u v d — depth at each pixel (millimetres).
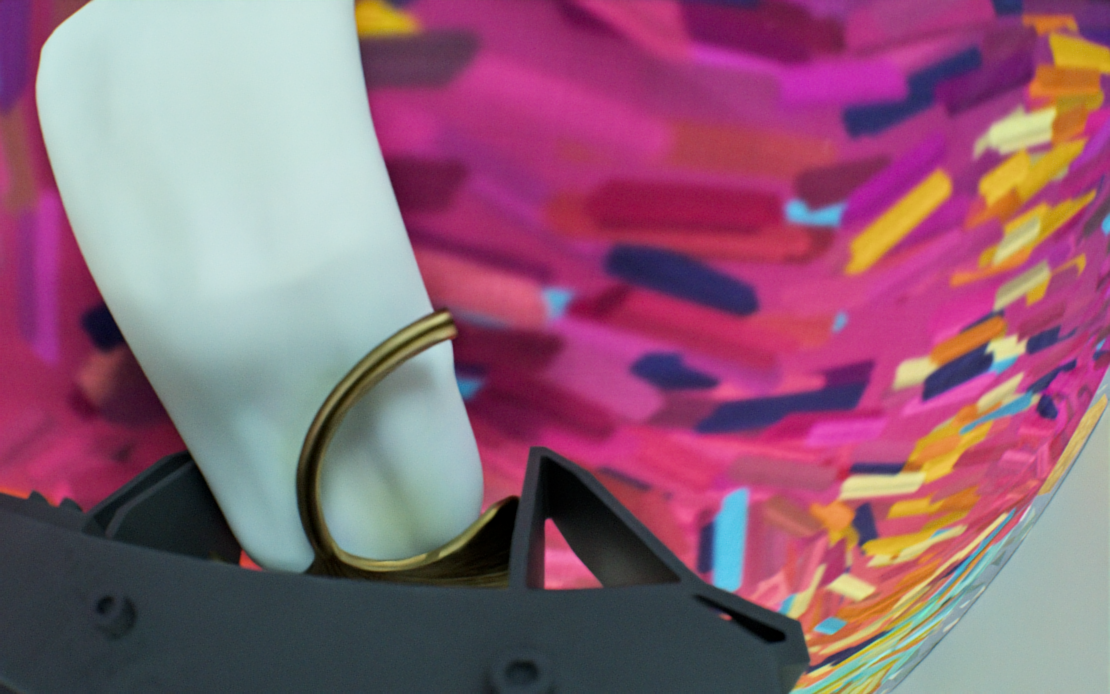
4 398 99
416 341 85
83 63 66
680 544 182
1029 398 213
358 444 93
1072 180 153
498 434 140
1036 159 143
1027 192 148
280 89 71
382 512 97
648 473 160
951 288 158
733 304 139
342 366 87
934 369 176
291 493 92
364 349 87
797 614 240
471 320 124
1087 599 256
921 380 176
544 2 95
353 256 83
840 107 119
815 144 122
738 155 119
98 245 73
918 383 176
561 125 108
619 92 107
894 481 204
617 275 127
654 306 133
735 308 139
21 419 103
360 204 83
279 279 80
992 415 207
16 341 95
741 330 143
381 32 91
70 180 69
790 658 66
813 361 156
